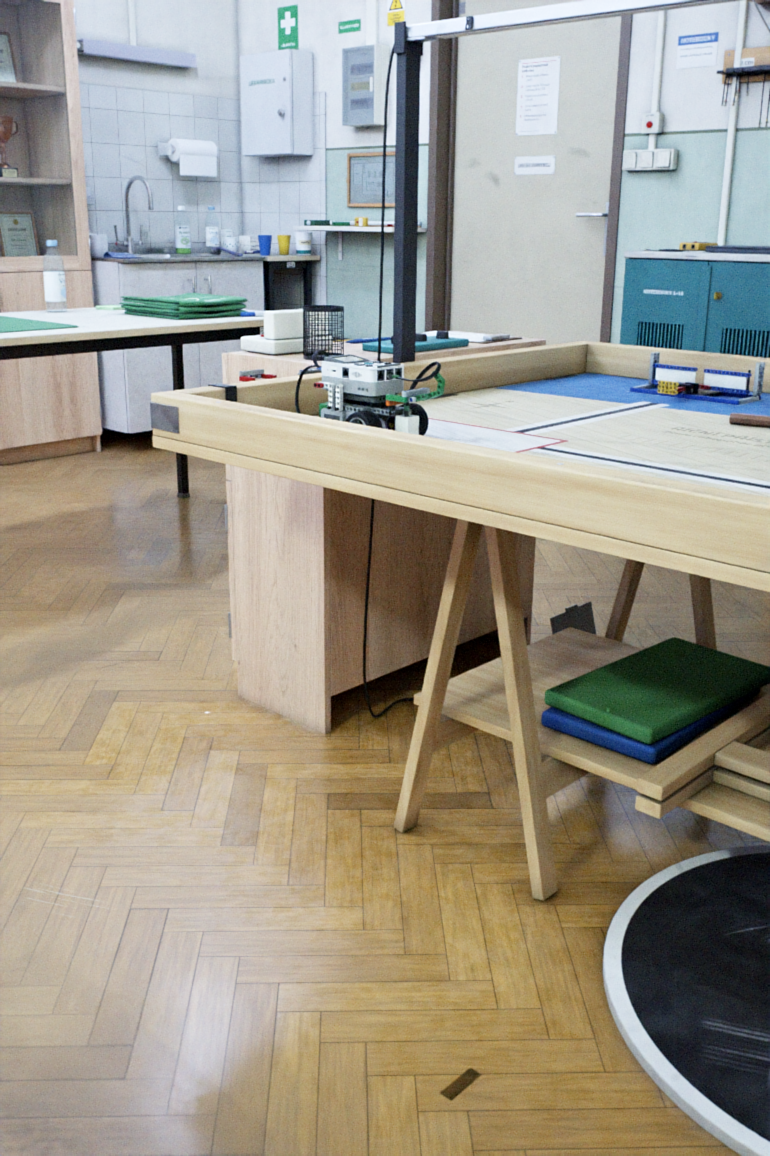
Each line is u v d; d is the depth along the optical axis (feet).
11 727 7.661
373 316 17.781
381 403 5.450
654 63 13.709
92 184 17.164
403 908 5.695
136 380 16.201
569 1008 4.984
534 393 7.157
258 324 11.490
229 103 18.681
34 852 6.160
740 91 13.063
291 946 5.388
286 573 7.532
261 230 19.102
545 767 5.756
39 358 15.581
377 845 6.266
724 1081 4.490
